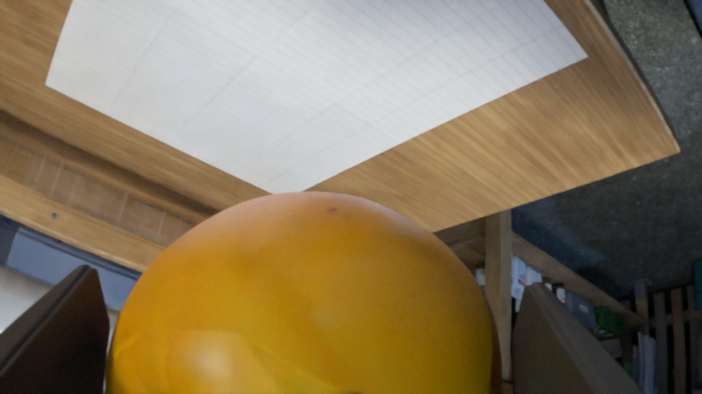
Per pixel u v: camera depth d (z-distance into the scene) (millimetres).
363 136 378
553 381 56
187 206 542
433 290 61
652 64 1221
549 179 401
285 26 279
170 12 272
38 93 359
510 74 293
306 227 61
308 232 60
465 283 69
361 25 273
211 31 287
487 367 63
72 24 280
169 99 357
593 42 255
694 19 466
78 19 276
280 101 348
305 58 304
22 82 344
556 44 262
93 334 64
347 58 300
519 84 300
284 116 365
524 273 1879
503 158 382
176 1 263
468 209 469
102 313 68
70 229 381
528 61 280
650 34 1122
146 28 285
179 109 368
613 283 2926
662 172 1712
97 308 66
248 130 387
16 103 374
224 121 378
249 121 375
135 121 389
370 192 461
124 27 285
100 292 67
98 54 310
